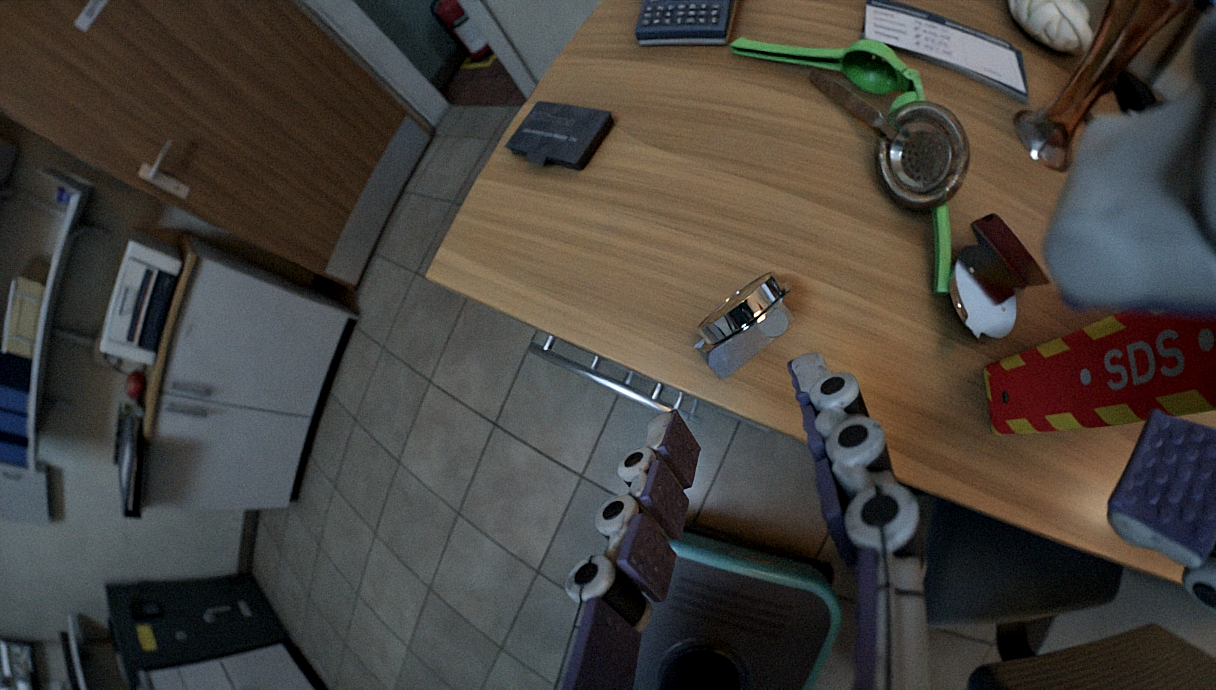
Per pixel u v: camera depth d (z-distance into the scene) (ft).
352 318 4.852
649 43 1.276
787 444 2.958
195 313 2.749
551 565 3.288
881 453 0.246
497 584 3.388
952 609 1.126
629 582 0.314
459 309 4.361
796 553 2.565
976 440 0.676
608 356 1.028
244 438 3.599
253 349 3.531
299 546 4.442
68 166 1.325
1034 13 0.655
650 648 2.153
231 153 2.865
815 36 1.087
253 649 3.427
